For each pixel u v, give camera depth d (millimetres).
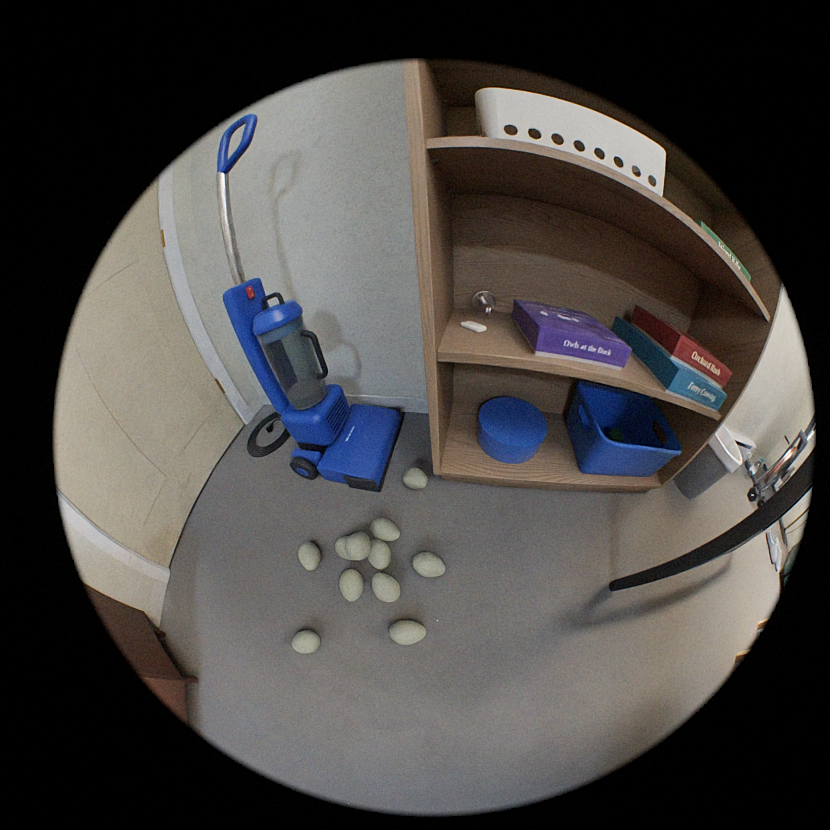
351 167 202
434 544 493
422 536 508
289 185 205
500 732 132
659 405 474
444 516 542
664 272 217
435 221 189
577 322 300
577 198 153
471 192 244
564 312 341
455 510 552
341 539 451
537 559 442
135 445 234
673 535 375
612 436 552
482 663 284
